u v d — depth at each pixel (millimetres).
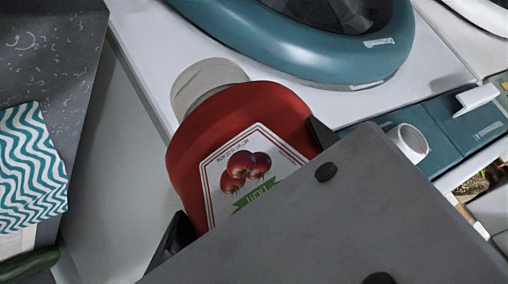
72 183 615
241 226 110
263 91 197
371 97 522
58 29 289
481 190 913
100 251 593
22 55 291
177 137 205
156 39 401
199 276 104
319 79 470
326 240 81
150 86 365
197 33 448
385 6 622
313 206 94
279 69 452
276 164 178
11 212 481
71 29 295
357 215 81
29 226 545
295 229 92
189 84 216
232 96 200
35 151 400
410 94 573
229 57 437
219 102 201
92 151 511
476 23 849
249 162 183
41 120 364
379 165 89
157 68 381
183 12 428
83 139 526
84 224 622
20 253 610
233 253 102
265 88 198
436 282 58
